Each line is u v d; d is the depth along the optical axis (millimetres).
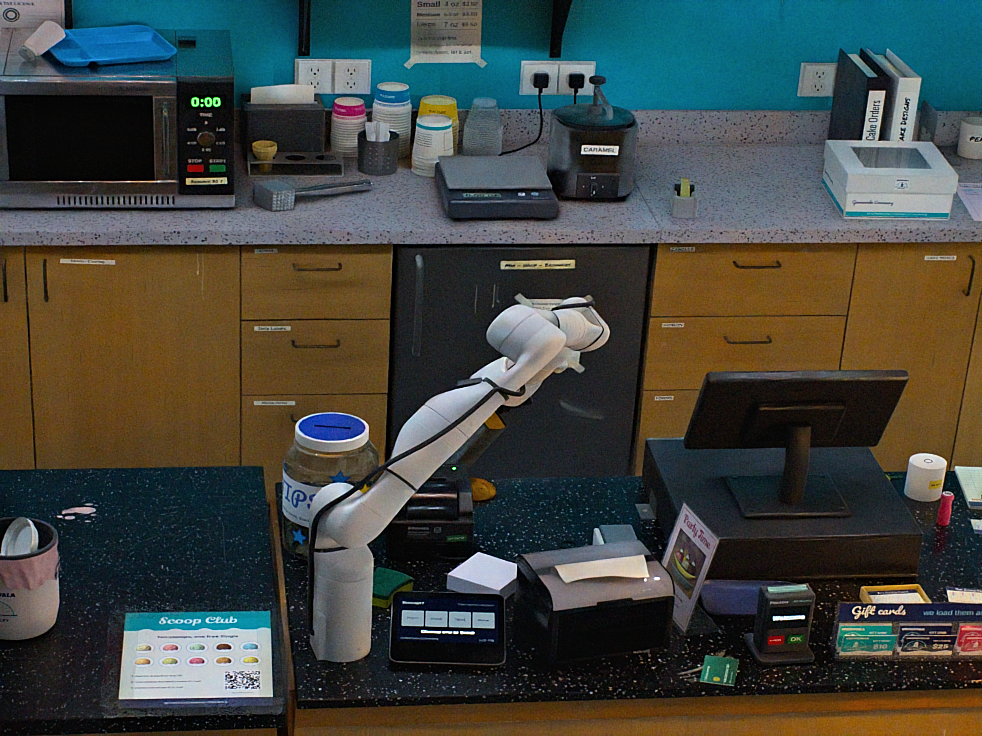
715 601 3939
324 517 3584
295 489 3941
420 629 3760
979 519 4272
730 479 4143
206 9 5545
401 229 5202
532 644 3775
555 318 3765
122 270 5189
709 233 5298
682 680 3704
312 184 5453
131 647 3659
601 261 5332
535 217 5277
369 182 5415
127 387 5340
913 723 3836
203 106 5096
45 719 3461
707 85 5806
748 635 3823
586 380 5488
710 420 4031
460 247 5272
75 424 5372
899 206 5390
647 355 5468
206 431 5424
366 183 5411
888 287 5456
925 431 5674
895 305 5483
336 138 5633
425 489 4017
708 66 5780
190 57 5227
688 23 5716
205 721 3498
